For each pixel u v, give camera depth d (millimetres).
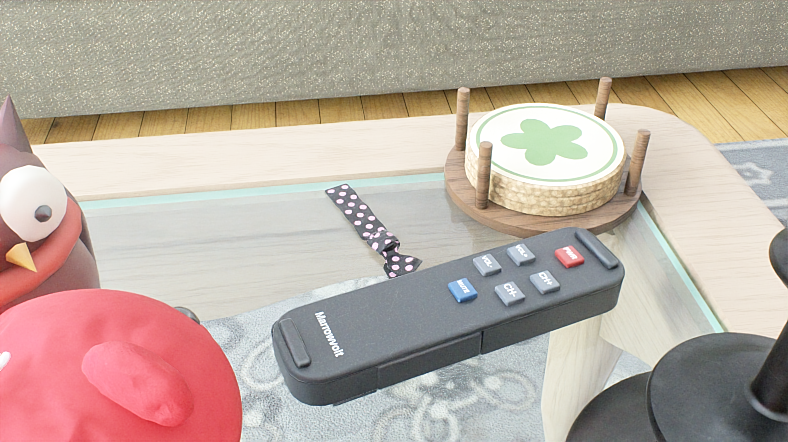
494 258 395
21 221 289
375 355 343
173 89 1241
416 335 353
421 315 363
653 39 1298
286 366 341
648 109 559
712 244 438
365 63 1257
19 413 168
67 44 1173
